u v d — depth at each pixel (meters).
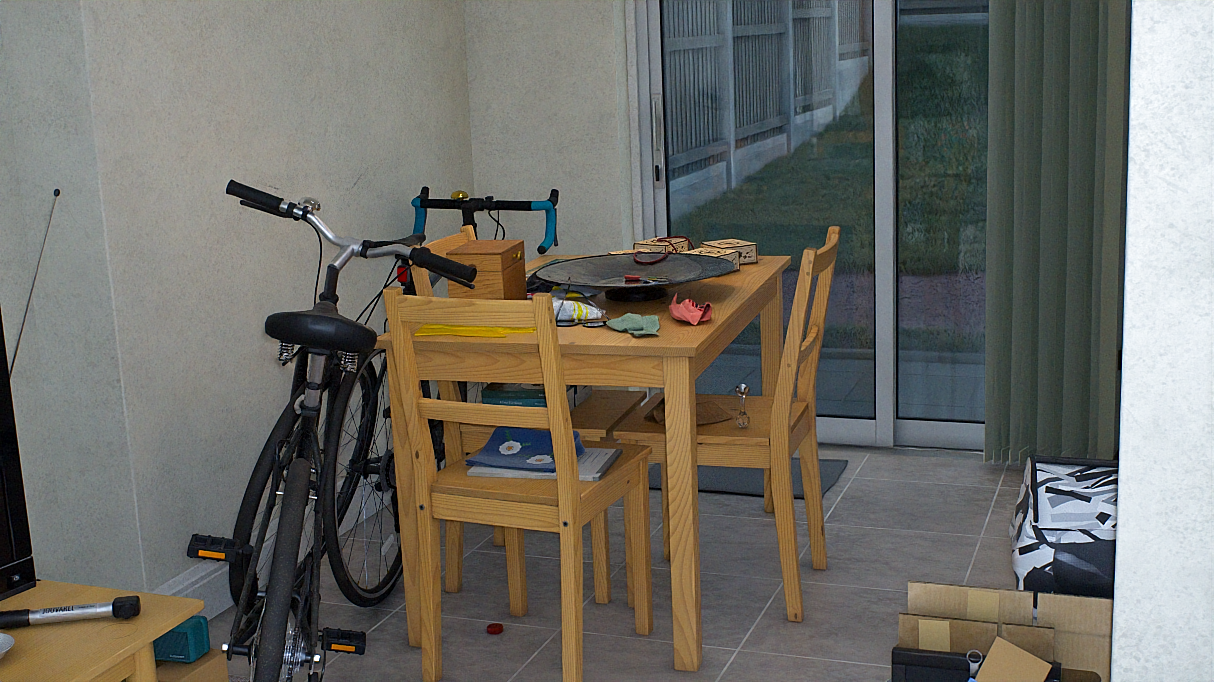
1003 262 4.450
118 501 3.412
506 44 4.856
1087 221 4.305
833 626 3.452
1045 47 4.239
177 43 3.477
